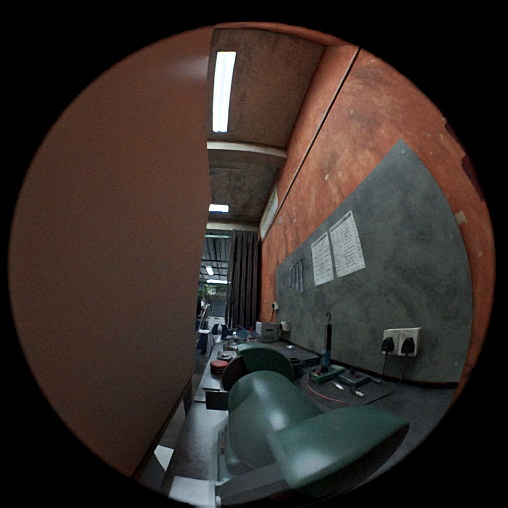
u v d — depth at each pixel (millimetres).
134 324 178
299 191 1355
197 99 218
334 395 332
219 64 477
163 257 291
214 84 787
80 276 79
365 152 472
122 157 104
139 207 177
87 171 60
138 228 185
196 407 290
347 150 603
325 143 808
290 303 1354
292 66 500
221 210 3242
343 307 656
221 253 5304
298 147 1304
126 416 83
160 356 254
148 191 191
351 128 501
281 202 1946
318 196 1008
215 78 684
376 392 255
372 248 496
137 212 174
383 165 361
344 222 680
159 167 201
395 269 375
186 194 381
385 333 349
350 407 61
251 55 386
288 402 122
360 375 370
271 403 124
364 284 533
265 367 287
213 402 241
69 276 64
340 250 718
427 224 226
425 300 233
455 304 112
